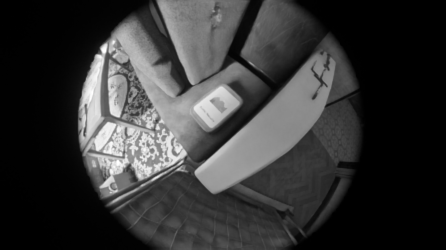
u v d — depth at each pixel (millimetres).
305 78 177
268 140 189
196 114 319
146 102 816
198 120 312
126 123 475
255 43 367
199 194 425
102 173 594
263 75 657
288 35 251
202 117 316
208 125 309
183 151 673
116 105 809
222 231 260
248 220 365
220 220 320
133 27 101
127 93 850
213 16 179
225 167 244
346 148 711
